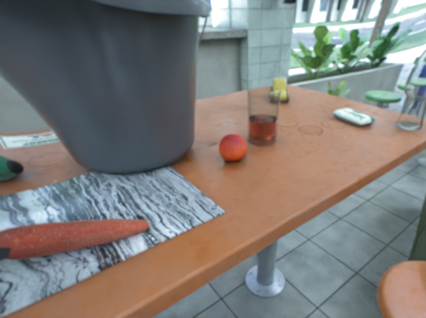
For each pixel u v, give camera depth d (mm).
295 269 1236
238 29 1594
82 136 381
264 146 564
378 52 2726
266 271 1080
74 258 302
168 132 425
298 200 403
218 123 675
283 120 696
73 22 287
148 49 328
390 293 618
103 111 353
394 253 1322
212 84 1713
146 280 282
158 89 370
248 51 1651
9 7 285
